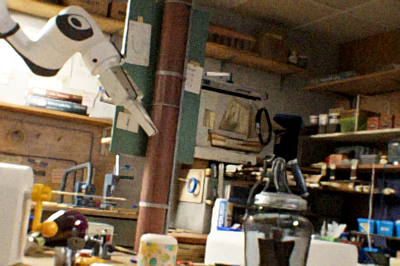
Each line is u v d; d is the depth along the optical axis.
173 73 2.014
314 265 2.133
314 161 4.655
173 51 2.023
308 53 4.697
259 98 3.676
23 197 1.252
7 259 1.197
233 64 4.355
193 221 3.807
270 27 4.537
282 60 4.272
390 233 3.491
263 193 1.530
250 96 3.645
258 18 4.433
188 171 3.954
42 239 1.498
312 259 2.122
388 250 3.577
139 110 1.487
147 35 2.078
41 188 1.253
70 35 1.419
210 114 3.944
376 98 4.371
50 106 3.470
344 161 4.028
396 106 4.184
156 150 1.975
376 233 3.623
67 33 1.416
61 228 1.514
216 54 4.148
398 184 3.886
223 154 3.795
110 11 3.681
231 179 3.851
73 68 3.774
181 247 3.075
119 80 1.472
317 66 4.732
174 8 2.042
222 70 4.284
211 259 2.224
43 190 1.254
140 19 2.069
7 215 1.208
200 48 2.179
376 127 3.841
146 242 1.312
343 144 4.539
